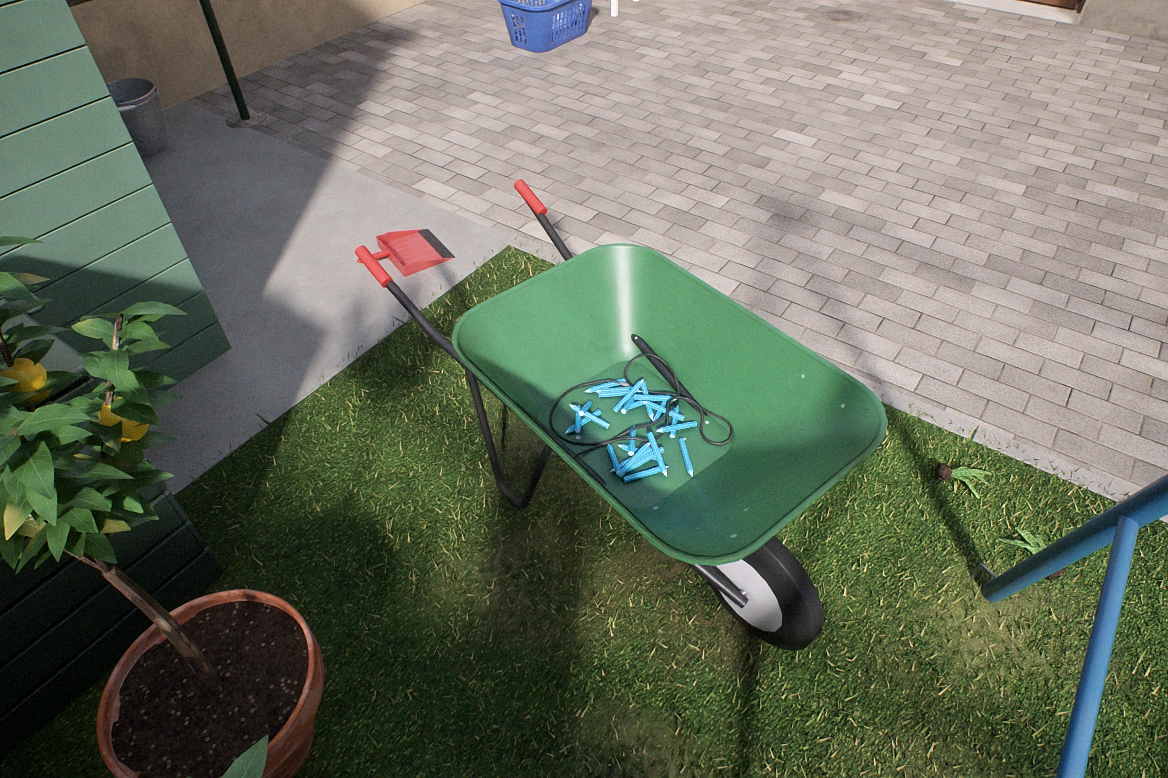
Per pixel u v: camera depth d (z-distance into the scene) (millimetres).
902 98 3770
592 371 1913
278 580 1878
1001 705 1636
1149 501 1123
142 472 998
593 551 1925
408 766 1564
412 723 1626
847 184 3189
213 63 3908
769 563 1534
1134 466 2097
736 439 1744
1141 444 2153
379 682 1691
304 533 1976
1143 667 1691
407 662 1723
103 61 3481
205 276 2786
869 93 3816
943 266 2768
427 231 2974
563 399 1853
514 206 3101
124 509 976
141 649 1429
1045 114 3624
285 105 3809
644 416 1809
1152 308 2582
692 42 4326
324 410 2292
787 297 2652
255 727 1331
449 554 1925
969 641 1740
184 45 3751
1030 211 3022
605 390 1856
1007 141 3438
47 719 1624
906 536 1945
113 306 2106
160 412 2295
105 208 1979
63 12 1723
